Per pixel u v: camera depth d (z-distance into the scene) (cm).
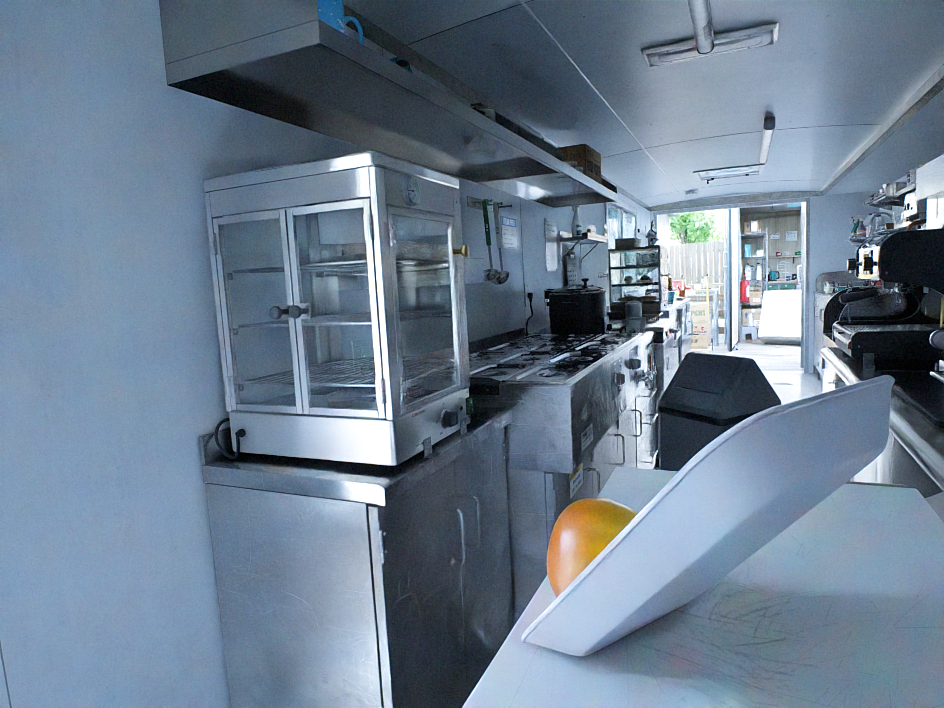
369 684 111.2
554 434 157.1
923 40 218.9
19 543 91.0
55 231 96.0
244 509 118.6
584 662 32.6
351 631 111.3
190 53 111.4
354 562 108.8
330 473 111.8
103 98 103.3
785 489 22.2
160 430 113.7
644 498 56.1
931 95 269.1
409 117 160.4
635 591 27.0
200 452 121.3
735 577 40.7
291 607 116.8
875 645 32.5
